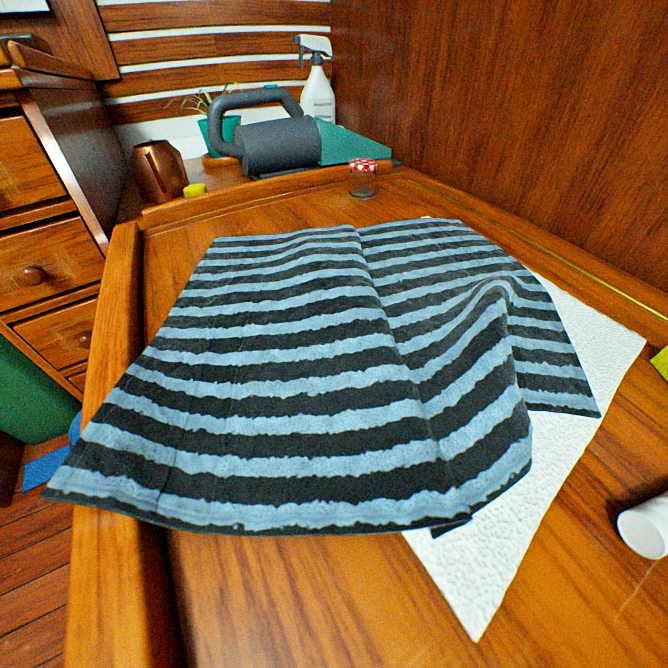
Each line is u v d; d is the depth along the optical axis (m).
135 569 0.100
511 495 0.134
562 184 0.344
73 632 0.083
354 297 0.227
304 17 0.598
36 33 0.448
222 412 0.178
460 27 0.374
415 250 0.311
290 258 0.287
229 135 0.596
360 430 0.159
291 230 0.365
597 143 0.290
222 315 0.241
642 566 0.108
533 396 0.175
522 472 0.134
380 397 0.167
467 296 0.241
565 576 0.109
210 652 0.094
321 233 0.324
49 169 0.280
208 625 0.101
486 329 0.186
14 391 0.538
